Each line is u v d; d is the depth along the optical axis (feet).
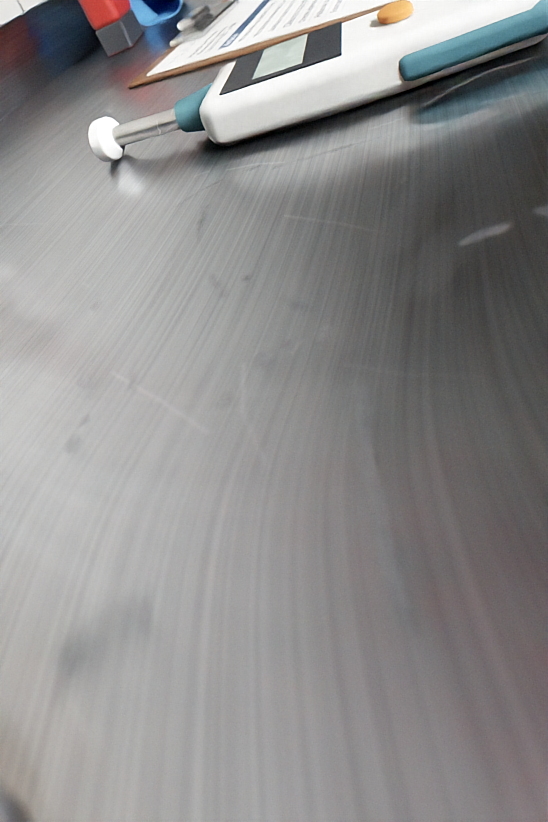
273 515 0.225
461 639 0.182
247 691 0.191
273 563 0.210
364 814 0.172
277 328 0.370
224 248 0.517
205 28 1.445
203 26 1.466
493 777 0.169
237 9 1.550
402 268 0.355
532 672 0.176
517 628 0.181
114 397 0.370
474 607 0.185
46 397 0.399
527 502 0.198
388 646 0.185
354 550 0.203
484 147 0.424
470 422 0.223
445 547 0.195
